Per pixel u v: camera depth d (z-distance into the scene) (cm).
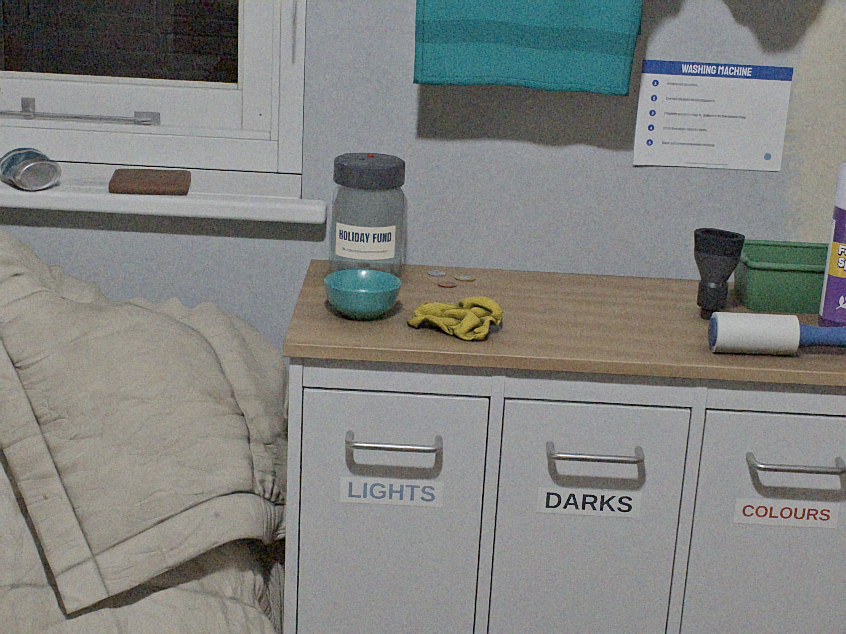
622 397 181.0
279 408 194.7
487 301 186.5
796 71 205.8
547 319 192.1
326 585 189.6
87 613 174.9
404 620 191.0
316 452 183.9
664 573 188.2
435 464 184.1
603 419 181.8
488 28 192.9
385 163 199.4
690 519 185.8
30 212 214.2
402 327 186.1
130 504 175.5
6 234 197.9
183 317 199.2
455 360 178.5
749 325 180.5
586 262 215.0
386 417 182.2
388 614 190.8
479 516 186.2
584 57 194.6
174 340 186.5
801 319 197.6
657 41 204.9
